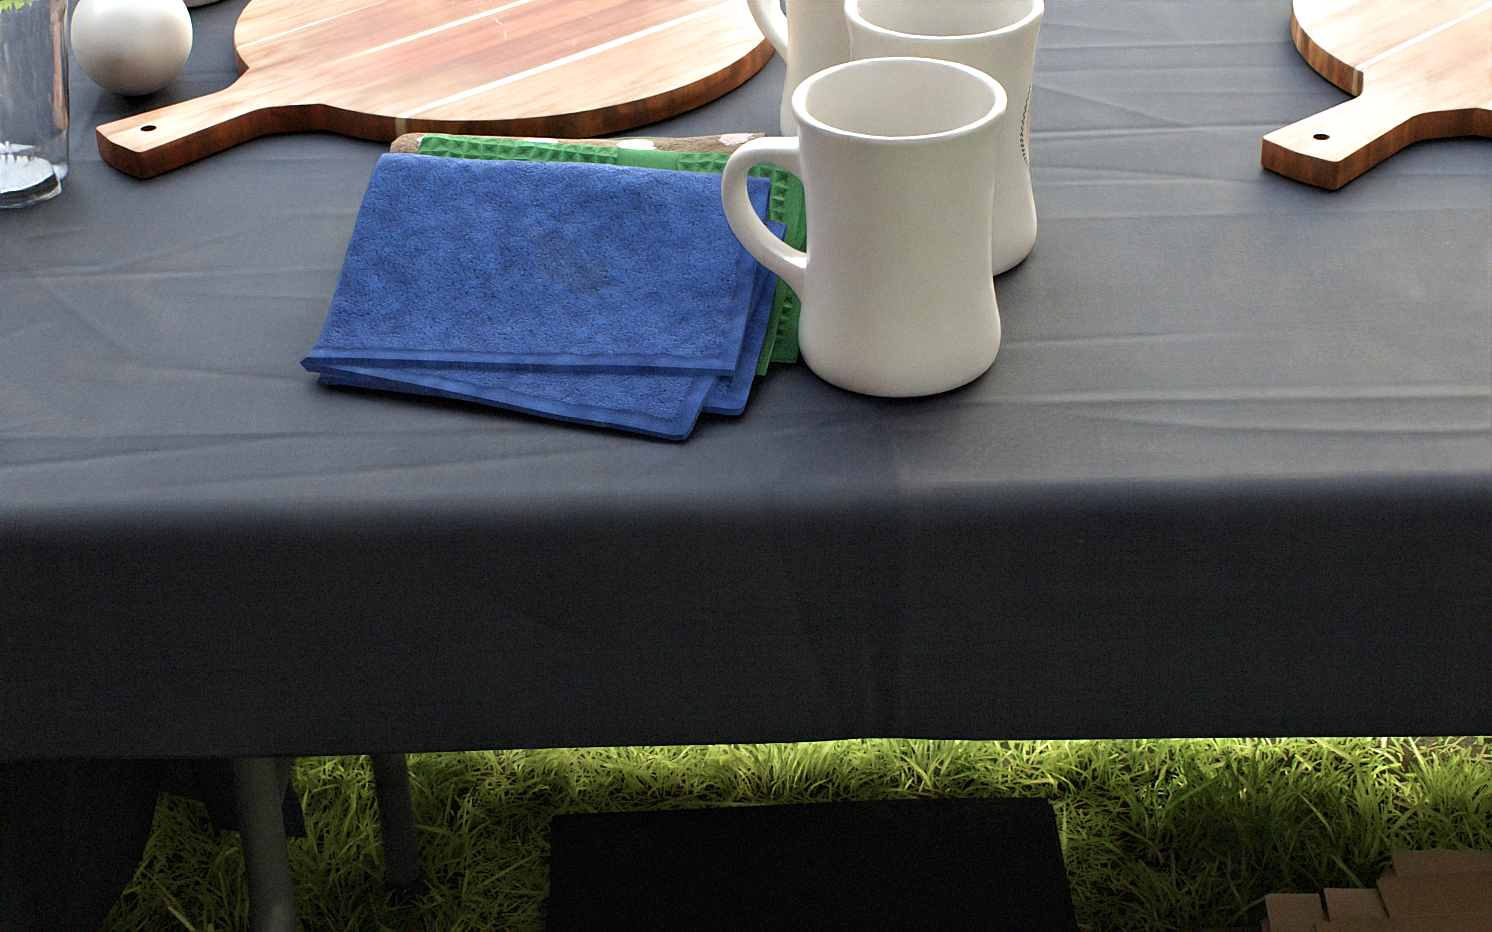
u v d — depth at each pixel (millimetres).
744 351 1195
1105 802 2152
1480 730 1142
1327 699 1137
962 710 1142
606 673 1139
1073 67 1490
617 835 2090
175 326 1264
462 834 2123
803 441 1155
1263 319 1234
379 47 1503
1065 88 1465
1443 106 1387
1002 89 1160
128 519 1125
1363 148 1351
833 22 1350
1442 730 1142
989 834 2076
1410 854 1917
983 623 1127
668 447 1154
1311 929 1852
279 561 1122
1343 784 2143
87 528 1124
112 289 1298
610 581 1123
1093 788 2166
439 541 1119
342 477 1143
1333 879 2013
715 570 1120
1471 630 1125
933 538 1114
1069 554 1115
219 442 1171
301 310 1274
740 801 2172
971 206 1151
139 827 1923
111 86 1473
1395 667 1131
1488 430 1143
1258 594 1120
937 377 1176
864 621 1129
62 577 1126
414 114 1422
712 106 1462
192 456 1161
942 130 1195
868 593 1124
